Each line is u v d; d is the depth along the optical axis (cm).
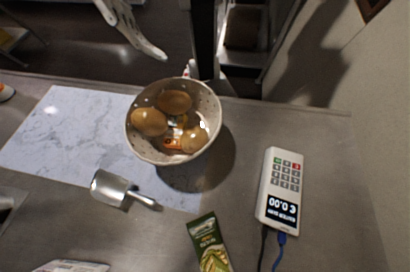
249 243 28.9
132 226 31.5
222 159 36.4
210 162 36.3
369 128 37.7
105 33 217.3
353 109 43.1
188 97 32.7
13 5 277.8
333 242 28.1
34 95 50.2
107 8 17.7
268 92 129.7
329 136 37.1
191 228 29.3
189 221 31.2
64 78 52.1
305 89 70.7
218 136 39.1
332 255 27.3
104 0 17.3
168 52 189.3
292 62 90.3
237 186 33.5
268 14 183.4
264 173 31.7
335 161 34.4
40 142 41.7
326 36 61.3
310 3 79.8
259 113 41.3
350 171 33.3
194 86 33.8
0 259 30.5
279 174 29.7
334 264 26.7
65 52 203.8
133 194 31.3
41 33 229.0
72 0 249.8
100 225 31.9
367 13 42.2
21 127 44.4
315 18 72.2
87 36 217.1
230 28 158.3
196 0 50.2
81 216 33.0
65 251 30.3
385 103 34.9
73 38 217.2
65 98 48.3
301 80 75.9
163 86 34.3
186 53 186.1
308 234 28.9
